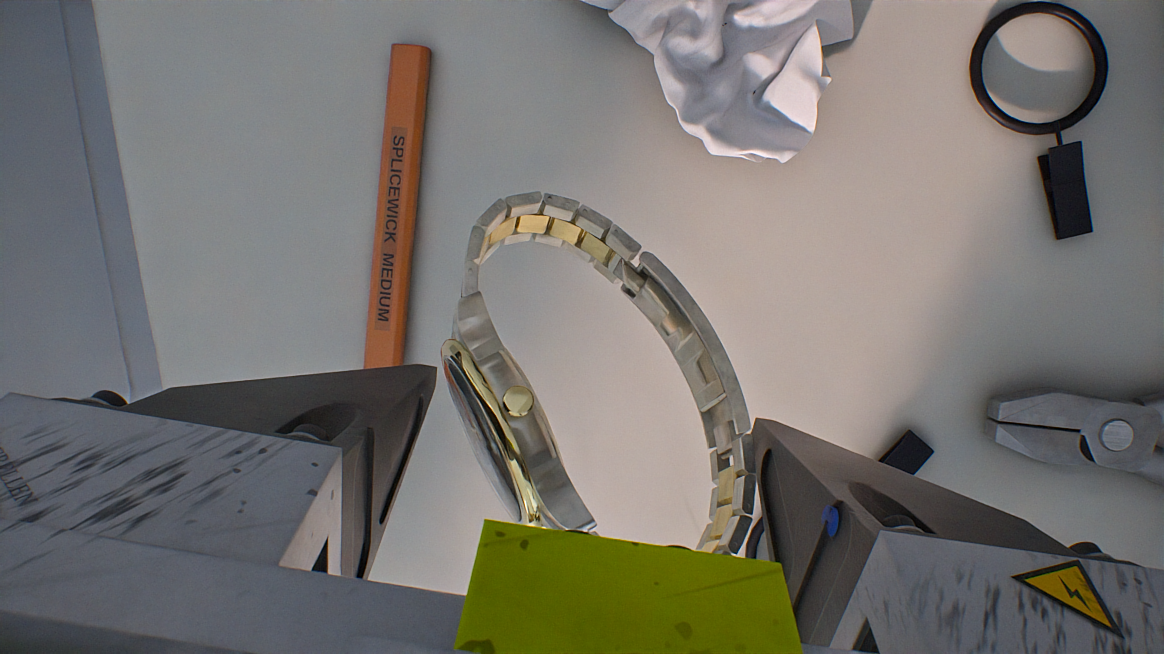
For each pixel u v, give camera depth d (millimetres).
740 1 257
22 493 77
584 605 62
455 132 281
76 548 71
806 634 114
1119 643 82
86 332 337
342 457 93
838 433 273
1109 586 91
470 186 282
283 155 289
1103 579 92
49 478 79
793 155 255
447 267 285
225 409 104
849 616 99
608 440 283
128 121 295
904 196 265
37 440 84
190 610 67
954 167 263
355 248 289
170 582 69
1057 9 251
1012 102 259
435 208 284
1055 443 253
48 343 315
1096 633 83
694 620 63
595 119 275
